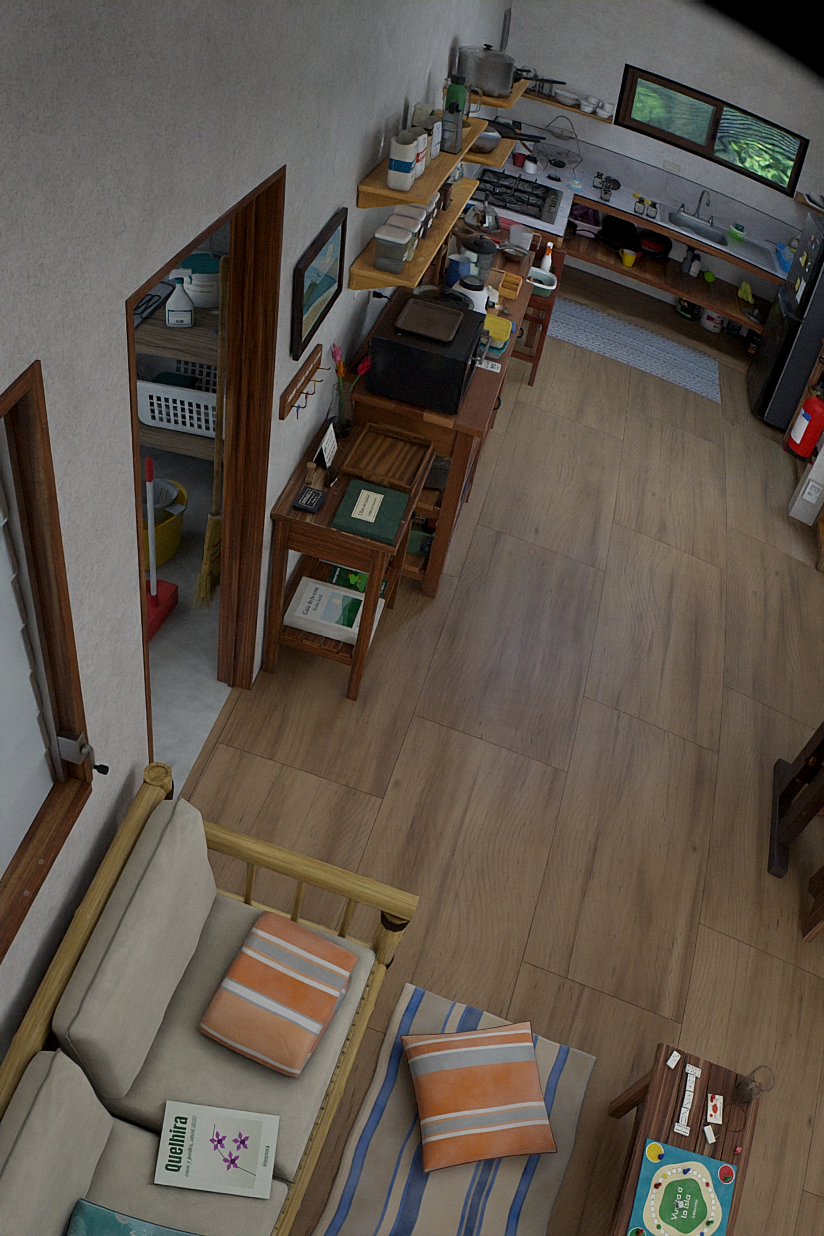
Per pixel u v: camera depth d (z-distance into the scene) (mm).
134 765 2556
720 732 3558
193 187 1412
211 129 1345
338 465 3008
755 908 3236
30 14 756
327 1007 2569
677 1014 3077
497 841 3341
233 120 1399
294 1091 2557
